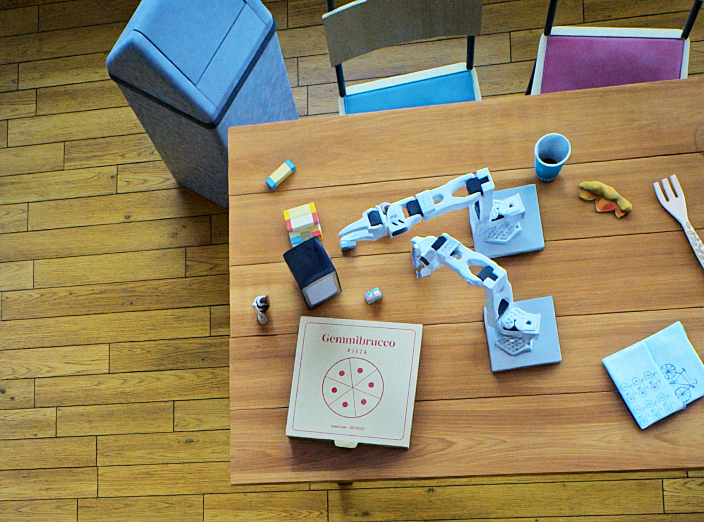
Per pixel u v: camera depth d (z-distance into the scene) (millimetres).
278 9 2913
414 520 2677
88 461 2874
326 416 1947
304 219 1989
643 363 1864
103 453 2868
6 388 2951
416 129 2017
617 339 1893
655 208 1906
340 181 2037
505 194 1949
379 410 1928
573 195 1940
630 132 1932
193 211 2896
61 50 3039
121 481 2847
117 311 2908
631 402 1858
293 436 1967
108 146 2972
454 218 1981
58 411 2910
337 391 1948
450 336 1957
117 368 2888
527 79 2744
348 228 1728
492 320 1832
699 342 1863
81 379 2906
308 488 2738
